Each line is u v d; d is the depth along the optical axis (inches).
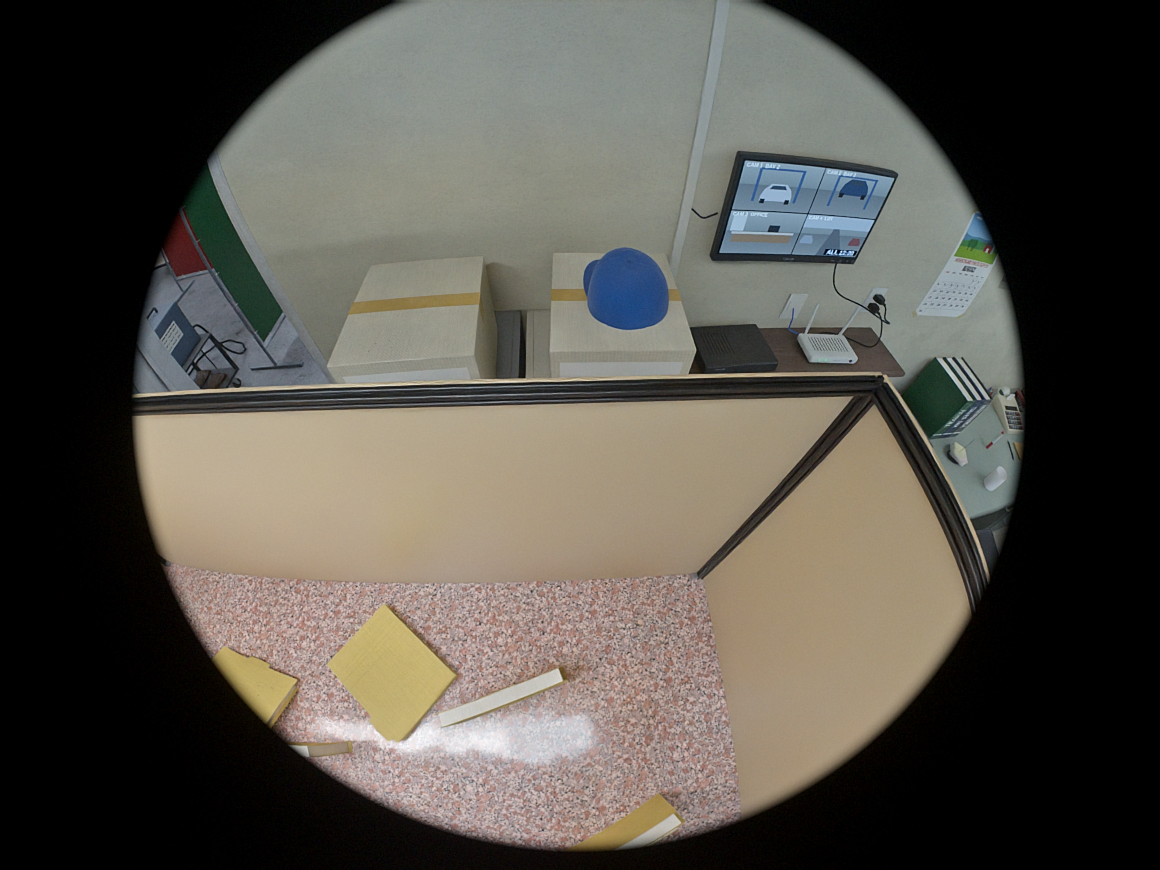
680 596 44.33
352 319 33.70
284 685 35.13
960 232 43.99
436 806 30.49
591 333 32.72
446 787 31.88
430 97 31.48
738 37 28.75
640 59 30.39
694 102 33.37
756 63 30.51
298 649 39.10
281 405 17.17
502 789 32.14
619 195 40.31
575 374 33.54
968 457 62.93
